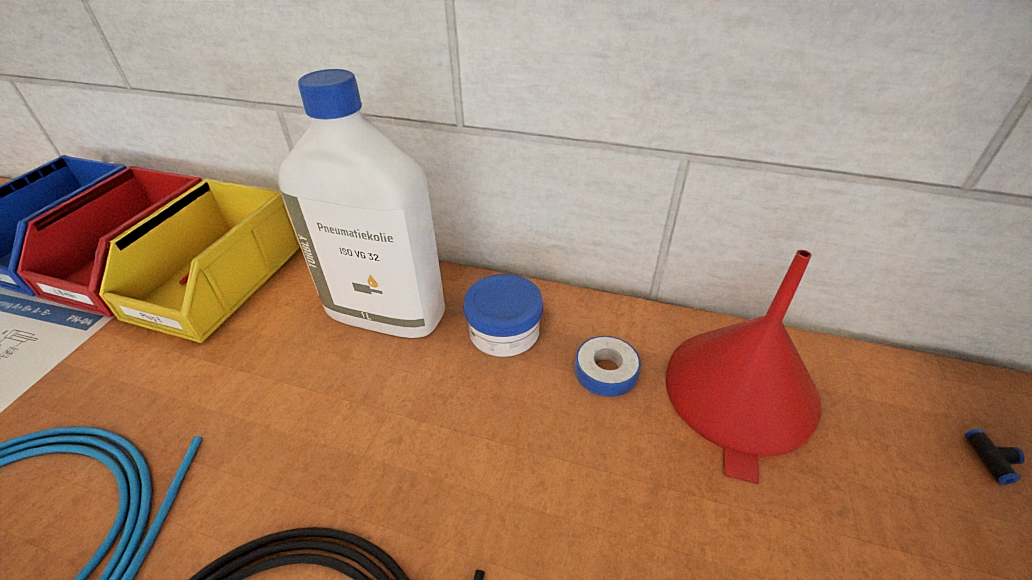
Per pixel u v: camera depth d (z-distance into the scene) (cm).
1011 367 43.6
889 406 39.8
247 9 43.9
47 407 40.9
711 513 33.6
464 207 50.9
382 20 40.8
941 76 31.9
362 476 36.0
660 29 35.2
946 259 39.3
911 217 38.1
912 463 36.0
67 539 32.8
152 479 36.0
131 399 41.4
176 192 52.4
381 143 36.3
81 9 49.3
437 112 44.8
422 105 44.8
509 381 42.3
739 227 43.1
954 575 30.3
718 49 34.9
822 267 43.1
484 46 39.7
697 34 34.7
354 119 35.0
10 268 48.6
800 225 41.3
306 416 40.0
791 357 35.8
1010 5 28.6
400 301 42.6
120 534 33.0
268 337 46.6
